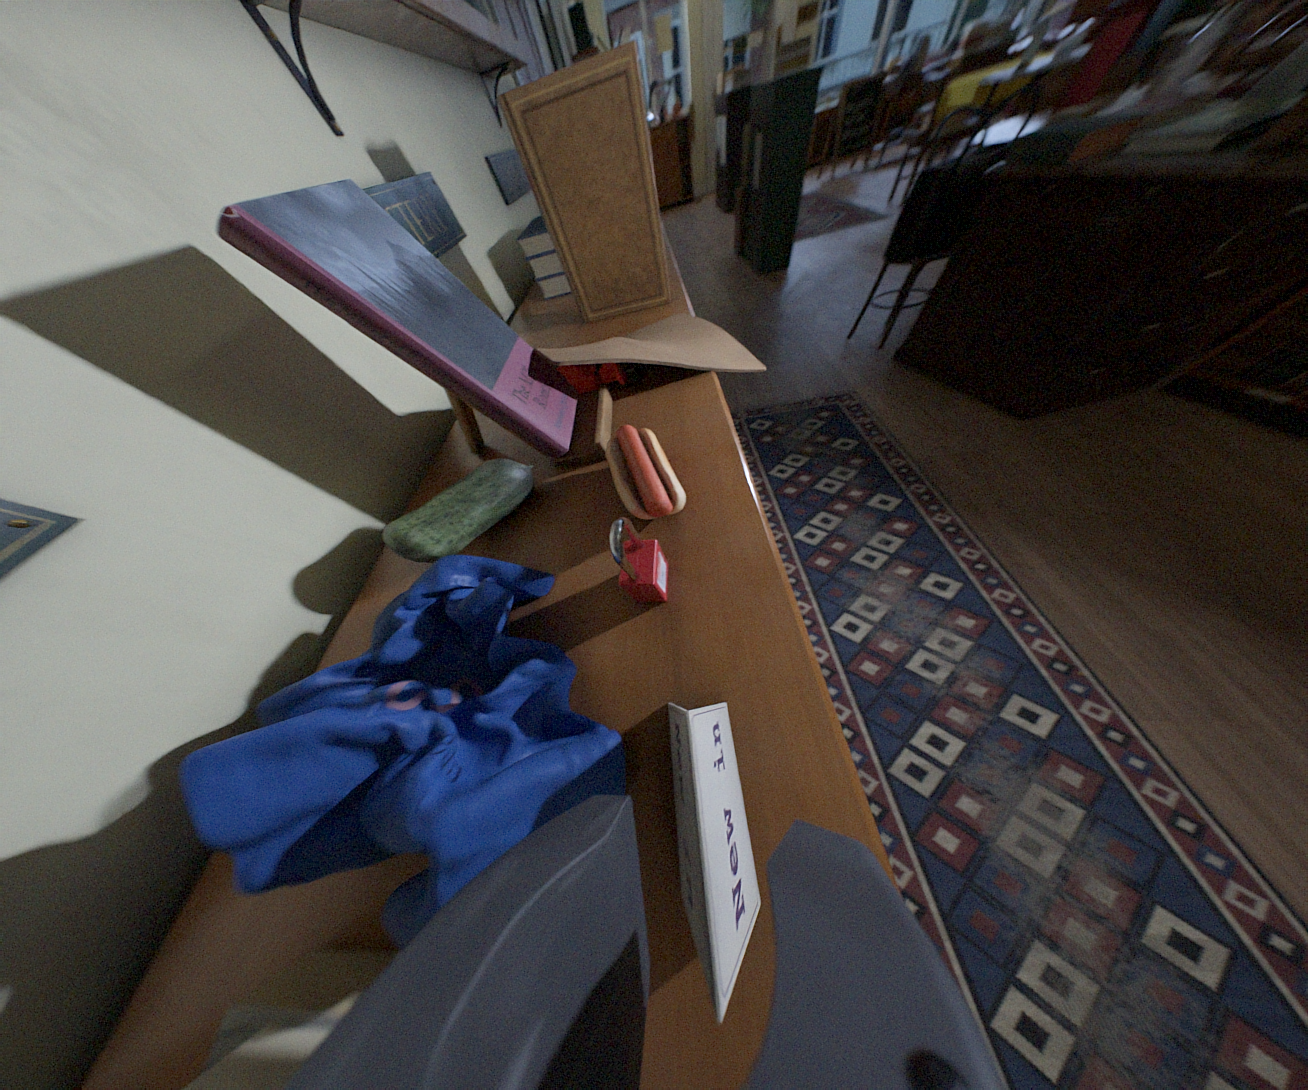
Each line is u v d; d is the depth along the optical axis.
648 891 0.133
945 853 0.689
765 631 0.185
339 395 0.311
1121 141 0.933
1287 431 1.064
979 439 1.314
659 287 0.500
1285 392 1.040
